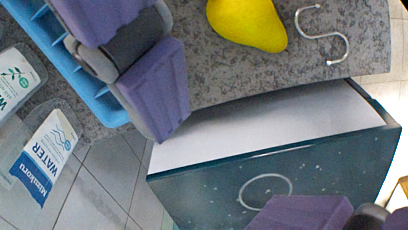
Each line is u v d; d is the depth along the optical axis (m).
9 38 0.222
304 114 0.210
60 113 0.281
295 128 0.207
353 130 0.156
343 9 0.102
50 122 0.263
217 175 0.247
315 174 0.205
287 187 0.234
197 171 0.249
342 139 0.159
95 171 0.500
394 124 0.116
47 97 0.299
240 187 0.254
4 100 0.196
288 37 0.162
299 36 0.155
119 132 0.330
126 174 0.618
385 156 0.143
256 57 0.196
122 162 0.611
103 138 0.346
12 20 0.201
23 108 0.321
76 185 0.439
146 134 0.062
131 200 0.619
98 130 0.335
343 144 0.162
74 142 0.310
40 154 0.244
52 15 0.195
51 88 0.285
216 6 0.132
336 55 0.149
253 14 0.118
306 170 0.205
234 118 0.273
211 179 0.254
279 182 0.231
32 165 0.232
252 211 0.285
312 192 0.228
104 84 0.266
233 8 0.121
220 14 0.133
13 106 0.209
